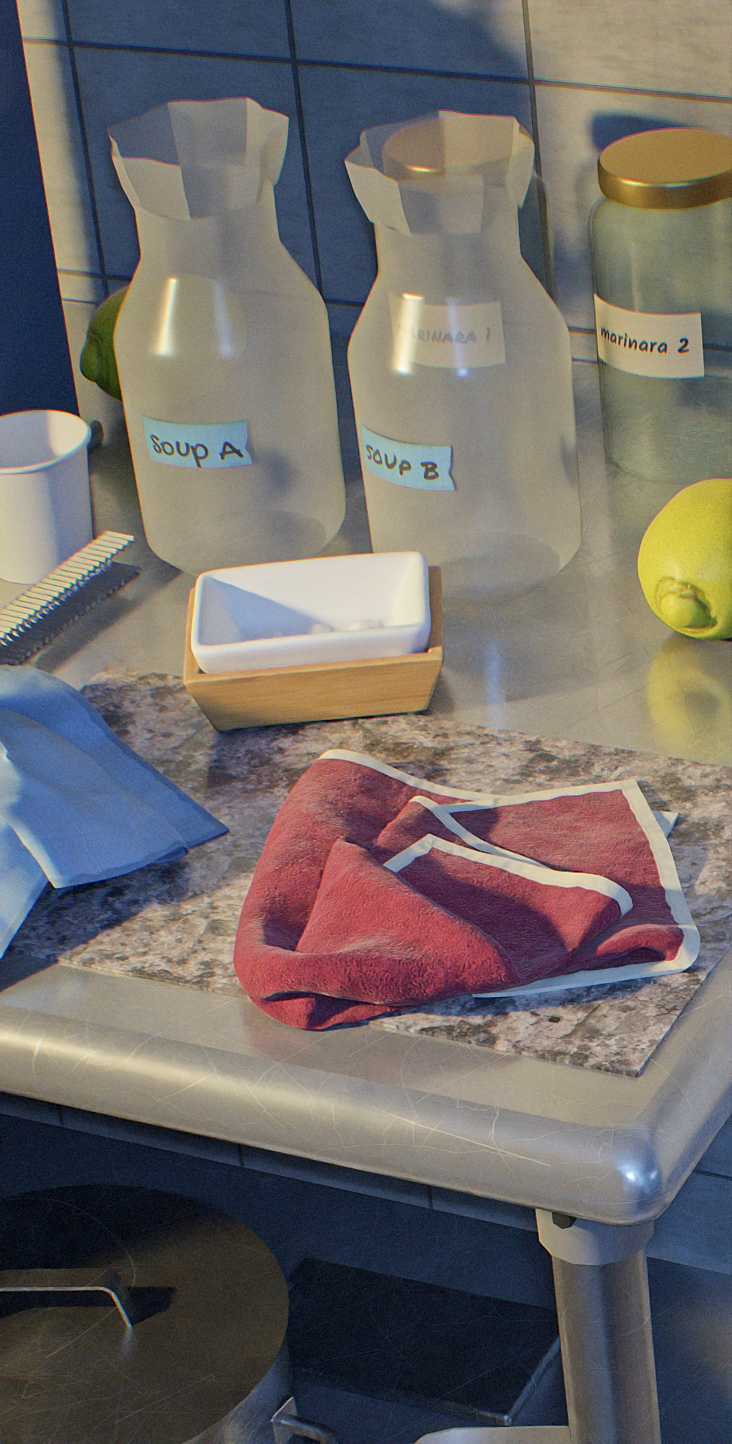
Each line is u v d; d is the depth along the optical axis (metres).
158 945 1.590
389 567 1.770
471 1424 2.299
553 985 1.546
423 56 1.995
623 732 1.719
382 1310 2.375
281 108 2.050
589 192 2.007
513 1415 2.291
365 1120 1.497
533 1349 2.336
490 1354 2.334
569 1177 1.468
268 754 1.716
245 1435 1.994
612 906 1.558
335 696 1.721
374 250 2.084
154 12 2.043
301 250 2.103
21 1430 1.954
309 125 2.050
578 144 1.991
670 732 1.717
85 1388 1.976
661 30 1.930
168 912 1.611
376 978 1.516
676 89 1.948
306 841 1.613
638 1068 1.498
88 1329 2.014
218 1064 1.522
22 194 1.872
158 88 2.073
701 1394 2.312
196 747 1.725
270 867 1.603
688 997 1.537
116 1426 1.955
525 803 1.660
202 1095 1.523
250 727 1.737
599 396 2.016
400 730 1.728
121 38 2.062
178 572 1.873
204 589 1.754
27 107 1.858
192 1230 2.090
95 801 1.636
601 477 1.935
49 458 1.891
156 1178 2.521
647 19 1.929
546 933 1.558
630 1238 1.534
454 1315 2.367
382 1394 2.315
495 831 1.636
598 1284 1.548
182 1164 2.533
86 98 2.096
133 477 1.966
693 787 1.673
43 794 1.603
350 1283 2.399
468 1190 1.497
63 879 1.589
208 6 2.027
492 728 1.725
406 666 1.710
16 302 1.889
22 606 1.812
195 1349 2.001
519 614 1.817
